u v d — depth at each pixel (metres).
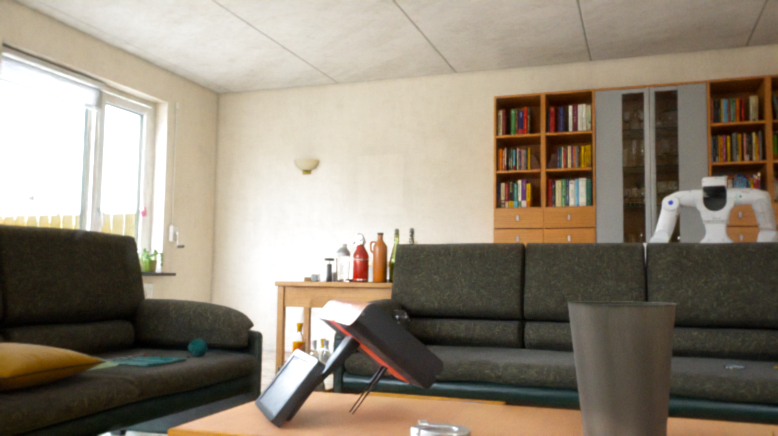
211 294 7.230
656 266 3.213
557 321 3.432
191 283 6.911
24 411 1.841
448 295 3.481
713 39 5.575
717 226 4.056
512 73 6.371
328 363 1.772
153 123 6.609
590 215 5.622
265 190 7.125
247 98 7.287
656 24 5.262
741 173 5.655
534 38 5.590
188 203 6.884
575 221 5.657
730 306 3.055
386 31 5.475
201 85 7.107
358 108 6.855
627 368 1.446
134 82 6.178
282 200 7.050
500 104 6.160
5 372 1.878
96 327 2.881
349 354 1.767
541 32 5.454
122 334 3.006
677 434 1.612
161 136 6.597
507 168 6.003
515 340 3.336
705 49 5.813
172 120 6.669
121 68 6.027
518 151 5.921
